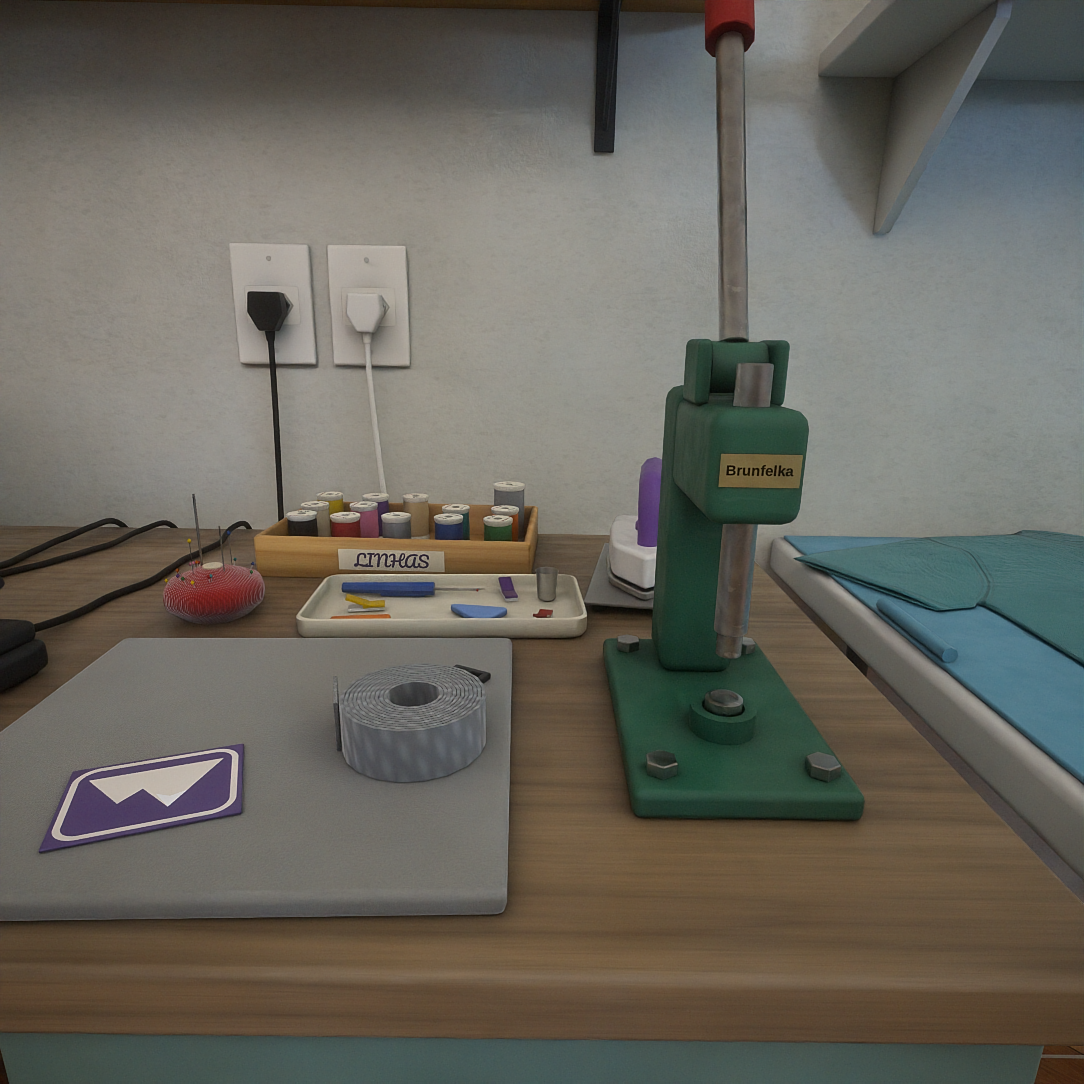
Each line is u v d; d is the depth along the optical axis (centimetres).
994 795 92.3
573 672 44.8
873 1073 25.9
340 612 53.2
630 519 65.2
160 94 70.5
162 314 76.2
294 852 27.1
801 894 27.0
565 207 73.3
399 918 25.5
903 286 75.4
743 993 23.4
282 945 24.3
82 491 81.4
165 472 80.8
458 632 49.0
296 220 73.6
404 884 25.6
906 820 31.3
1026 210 73.4
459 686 34.8
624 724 36.1
